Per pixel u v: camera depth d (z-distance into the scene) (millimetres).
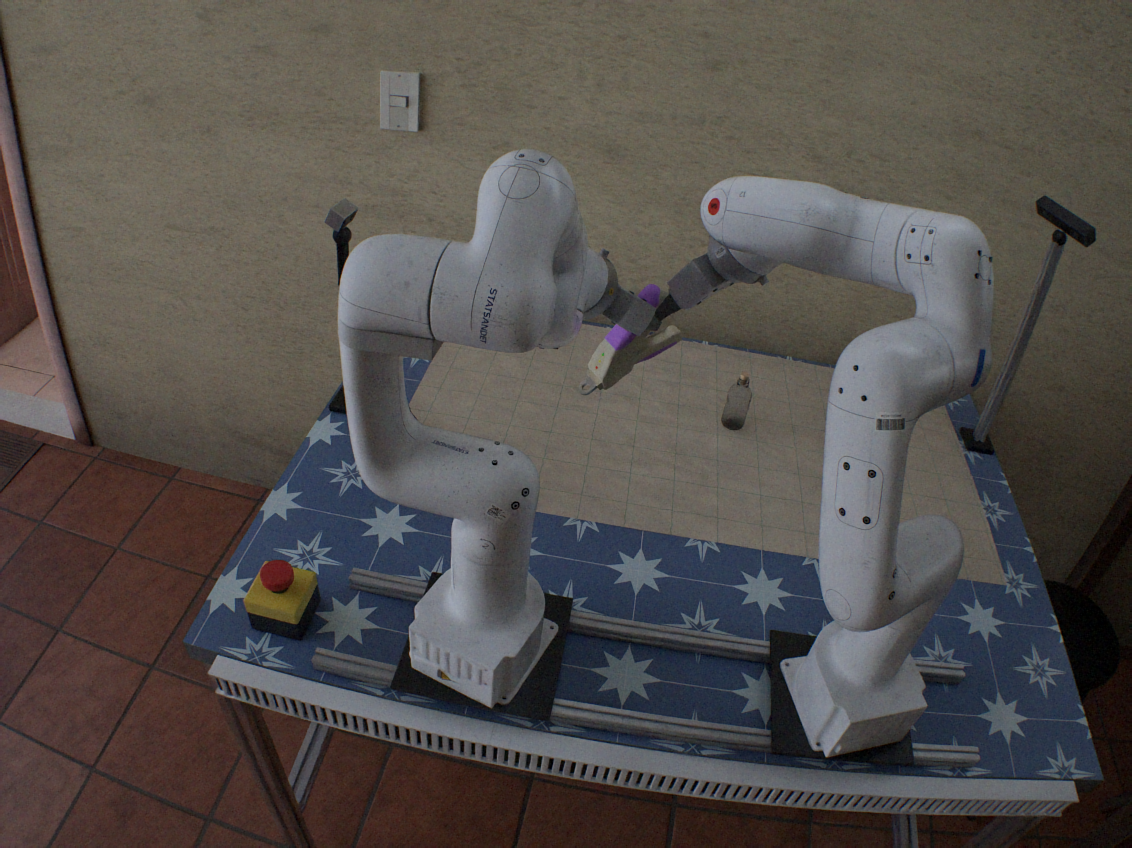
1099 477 1573
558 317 724
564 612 935
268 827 1391
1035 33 1072
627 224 1492
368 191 1554
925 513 1161
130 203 1674
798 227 654
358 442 692
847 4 1142
